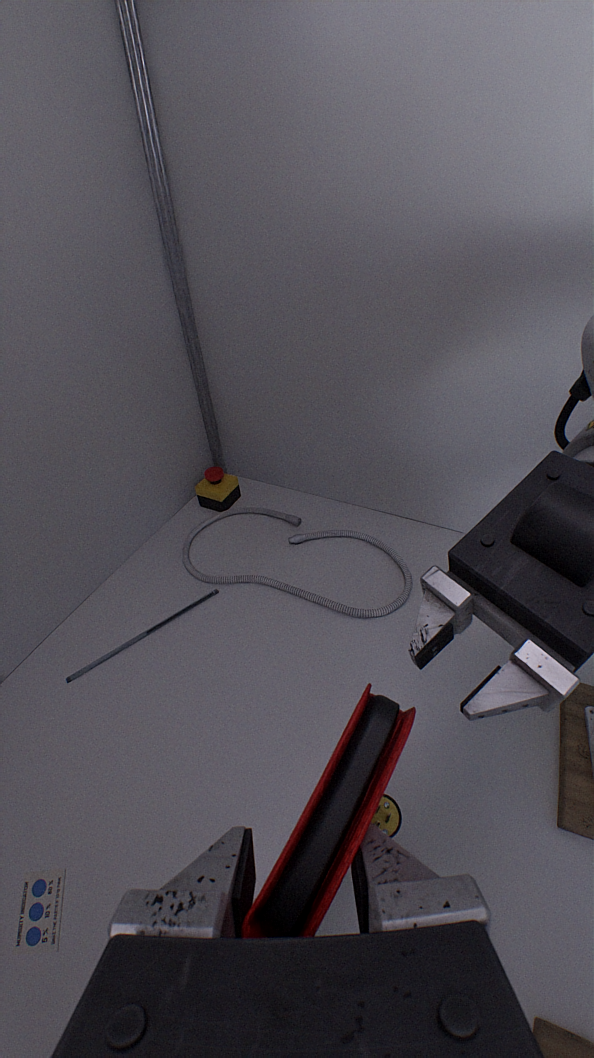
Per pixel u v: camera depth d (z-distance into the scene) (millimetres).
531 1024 227
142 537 692
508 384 479
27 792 387
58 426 480
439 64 292
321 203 433
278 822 365
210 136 425
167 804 380
